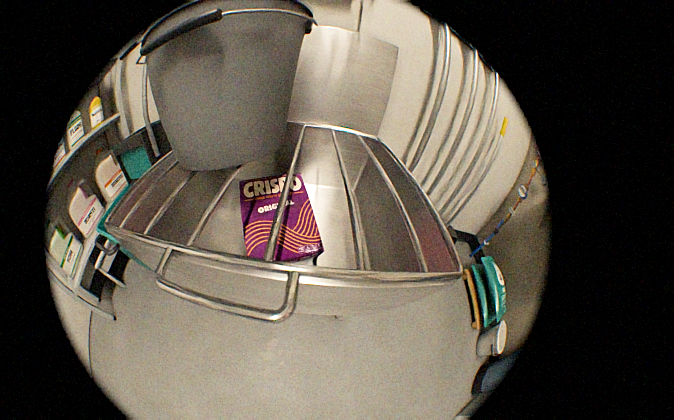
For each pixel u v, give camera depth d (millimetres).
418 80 223
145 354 270
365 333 450
